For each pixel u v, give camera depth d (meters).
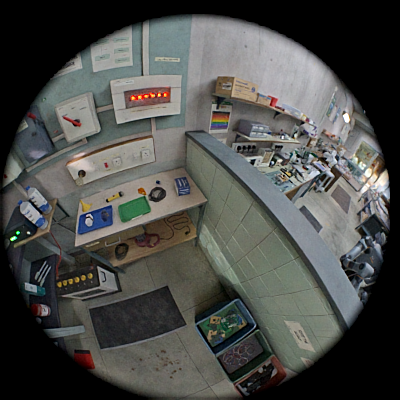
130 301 1.047
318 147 2.265
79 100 0.333
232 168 0.587
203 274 1.326
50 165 0.501
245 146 1.173
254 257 0.642
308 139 1.748
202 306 1.103
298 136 1.534
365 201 2.293
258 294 0.678
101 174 0.742
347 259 0.541
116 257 1.040
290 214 0.438
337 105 1.250
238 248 0.771
